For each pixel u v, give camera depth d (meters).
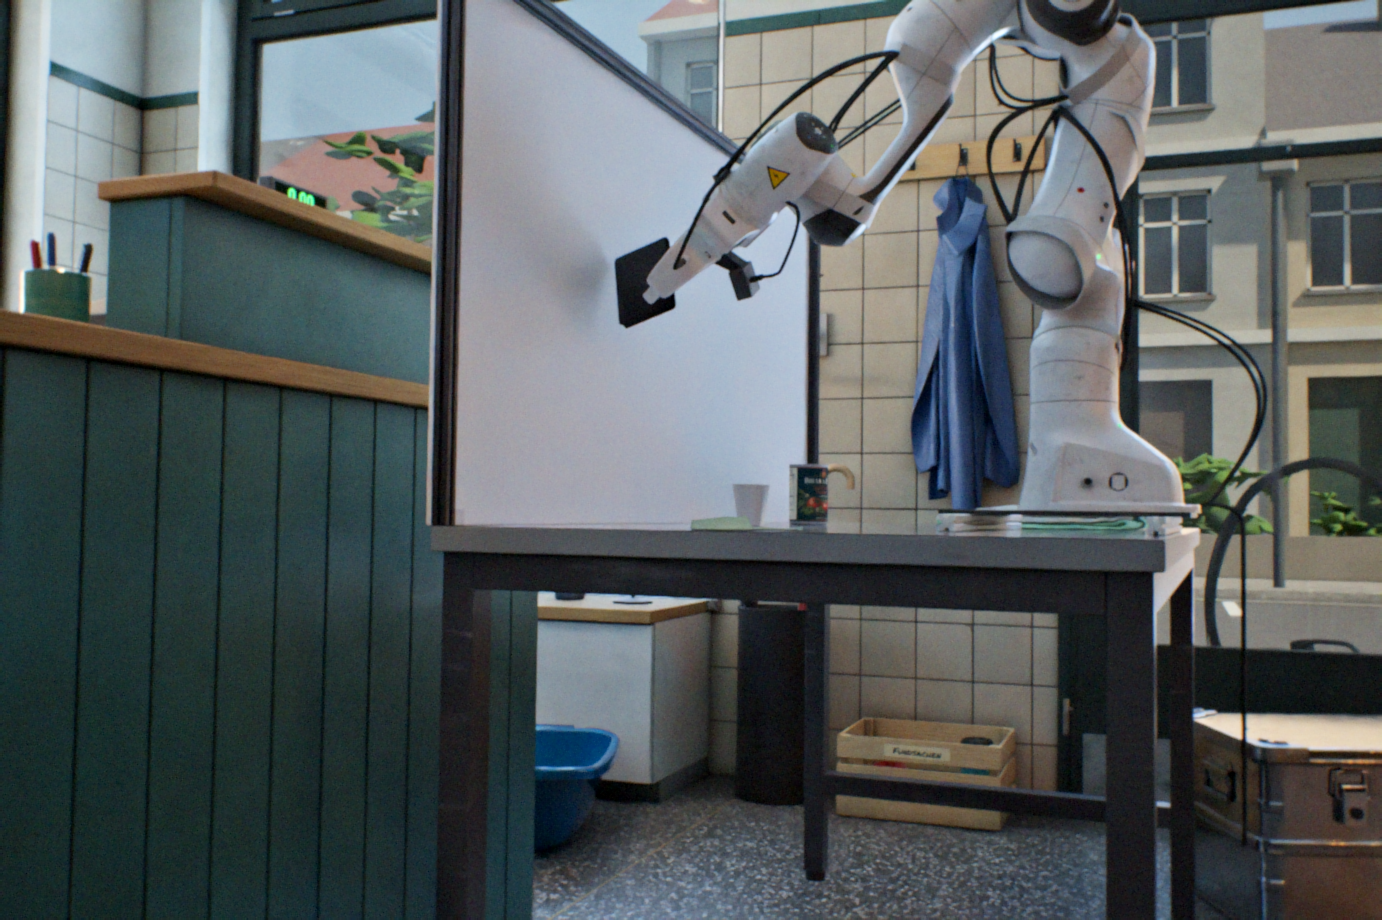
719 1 3.702
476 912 1.397
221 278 1.470
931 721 3.392
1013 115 1.609
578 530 1.333
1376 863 2.232
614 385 1.829
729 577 1.275
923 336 3.385
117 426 1.322
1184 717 2.324
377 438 1.755
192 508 1.423
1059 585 1.149
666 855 2.768
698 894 2.488
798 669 3.277
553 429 1.663
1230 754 2.382
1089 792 3.212
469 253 1.481
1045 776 3.282
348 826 1.691
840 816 3.146
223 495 1.470
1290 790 2.238
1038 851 2.843
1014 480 3.328
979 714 3.348
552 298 1.662
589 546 1.327
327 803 1.649
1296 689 3.060
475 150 1.493
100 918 1.300
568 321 1.702
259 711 1.527
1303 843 2.227
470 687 1.389
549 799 2.708
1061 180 1.614
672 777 3.345
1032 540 1.151
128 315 1.437
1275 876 2.233
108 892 1.309
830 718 3.490
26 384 1.217
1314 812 2.236
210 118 4.423
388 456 1.780
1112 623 1.130
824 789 2.584
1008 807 2.440
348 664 1.692
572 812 2.750
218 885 1.460
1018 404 3.348
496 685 2.063
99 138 4.282
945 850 2.840
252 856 1.515
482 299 1.506
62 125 4.140
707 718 3.593
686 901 2.443
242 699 1.499
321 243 1.644
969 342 3.314
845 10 3.562
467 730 1.387
